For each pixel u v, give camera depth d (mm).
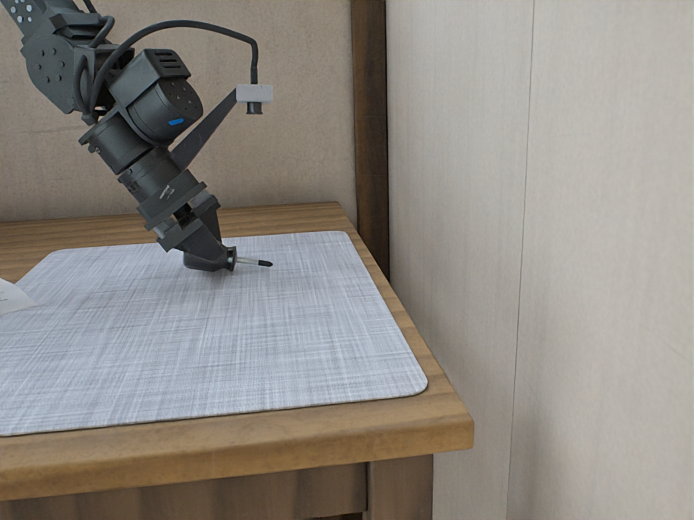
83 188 947
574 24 380
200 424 372
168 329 507
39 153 922
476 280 604
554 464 456
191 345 476
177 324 517
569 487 433
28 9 574
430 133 731
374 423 367
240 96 602
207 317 530
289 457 355
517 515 537
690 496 301
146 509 381
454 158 645
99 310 554
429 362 441
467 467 678
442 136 683
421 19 732
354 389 403
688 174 287
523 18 453
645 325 330
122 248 753
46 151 923
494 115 525
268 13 912
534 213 460
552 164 425
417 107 782
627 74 329
